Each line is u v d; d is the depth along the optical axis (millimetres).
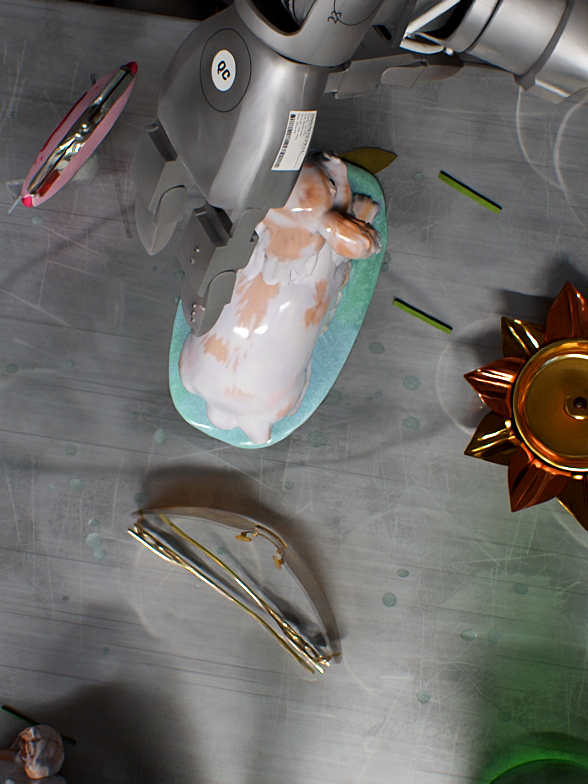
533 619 995
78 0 1946
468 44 774
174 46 1045
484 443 987
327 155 917
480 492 1006
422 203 1030
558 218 1028
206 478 1009
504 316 1020
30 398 1016
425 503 1005
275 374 953
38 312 1023
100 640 996
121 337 1021
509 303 1021
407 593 998
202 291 837
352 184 1024
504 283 1022
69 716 991
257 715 990
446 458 1009
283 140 774
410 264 1025
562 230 1026
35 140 1038
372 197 1023
